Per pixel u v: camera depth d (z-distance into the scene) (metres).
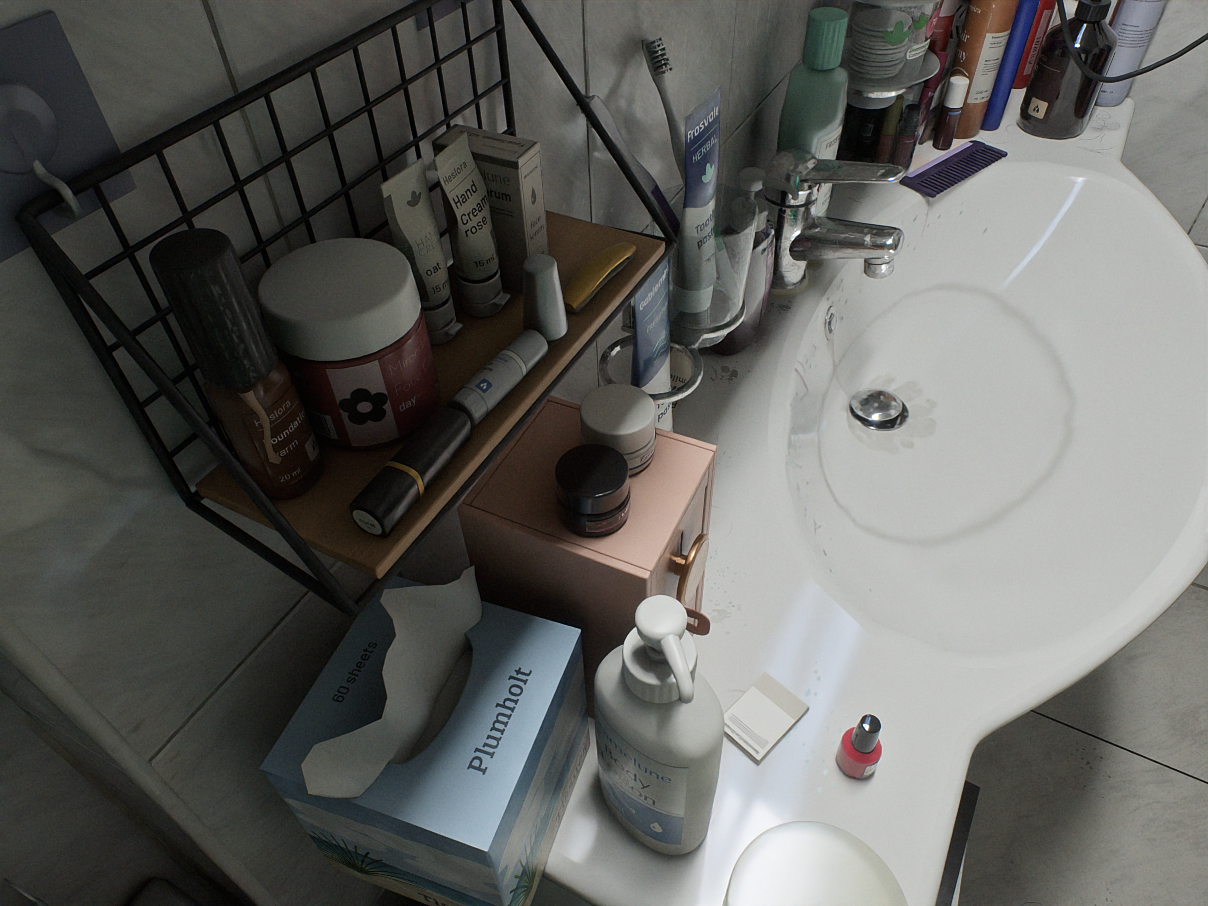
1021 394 0.897
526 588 0.464
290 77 0.319
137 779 0.382
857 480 0.825
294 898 0.538
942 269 1.007
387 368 0.325
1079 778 1.363
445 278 0.379
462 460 0.346
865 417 0.902
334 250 0.335
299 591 0.439
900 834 0.488
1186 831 1.305
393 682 0.376
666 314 0.584
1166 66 1.117
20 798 0.438
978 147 1.044
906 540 0.749
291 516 0.327
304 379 0.325
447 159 0.361
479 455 0.350
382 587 0.314
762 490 0.672
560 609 0.463
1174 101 1.138
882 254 0.780
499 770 0.385
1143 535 0.671
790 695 0.544
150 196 0.294
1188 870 1.267
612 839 0.489
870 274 0.805
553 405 0.493
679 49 0.634
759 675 0.559
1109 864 1.274
